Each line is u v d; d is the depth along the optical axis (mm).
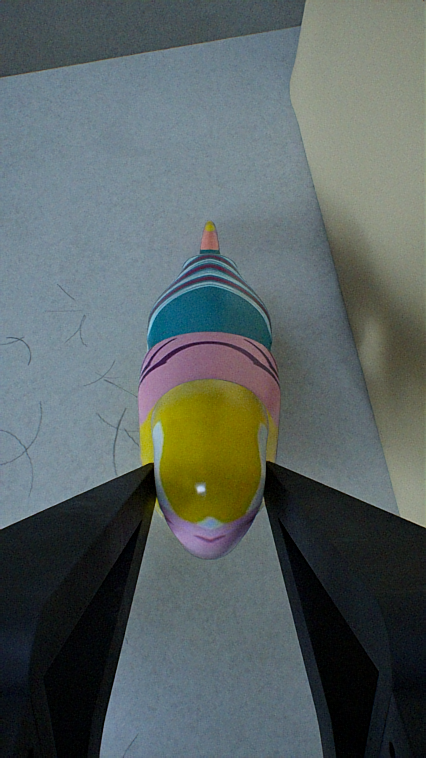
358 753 91
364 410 219
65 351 224
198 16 750
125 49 767
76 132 263
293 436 214
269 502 136
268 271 239
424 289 161
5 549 84
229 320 170
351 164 204
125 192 252
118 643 109
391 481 206
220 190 253
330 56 211
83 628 105
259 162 259
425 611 68
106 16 716
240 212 249
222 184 255
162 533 201
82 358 223
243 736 179
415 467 185
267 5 761
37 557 82
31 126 263
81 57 761
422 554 82
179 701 182
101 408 216
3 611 68
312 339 229
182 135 264
